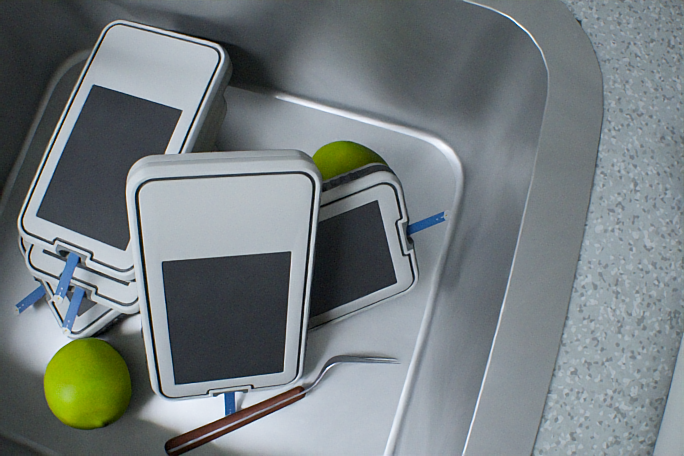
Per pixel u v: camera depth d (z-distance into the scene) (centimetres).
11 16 40.7
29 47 44.3
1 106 43.3
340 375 43.8
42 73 47.4
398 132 47.7
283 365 40.5
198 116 39.3
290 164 31.6
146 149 39.0
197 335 36.6
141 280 32.8
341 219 37.8
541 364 26.2
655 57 29.8
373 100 45.0
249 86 48.5
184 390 39.1
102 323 42.2
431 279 45.3
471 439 25.6
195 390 39.4
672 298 27.1
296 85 46.4
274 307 37.1
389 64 39.2
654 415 25.9
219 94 40.8
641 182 28.3
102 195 38.5
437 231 46.0
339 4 34.1
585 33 29.8
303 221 33.8
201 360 37.9
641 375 26.3
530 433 25.6
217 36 42.1
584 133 28.5
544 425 25.9
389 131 47.7
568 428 25.9
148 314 34.6
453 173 47.0
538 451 25.7
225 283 34.8
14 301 45.0
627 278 27.3
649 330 26.8
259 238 33.6
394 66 39.2
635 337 26.7
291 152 32.6
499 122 37.5
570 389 26.3
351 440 42.8
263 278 35.5
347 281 41.1
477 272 33.9
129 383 40.6
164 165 29.7
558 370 26.5
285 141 47.6
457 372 31.4
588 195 27.9
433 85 40.1
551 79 29.2
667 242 27.7
